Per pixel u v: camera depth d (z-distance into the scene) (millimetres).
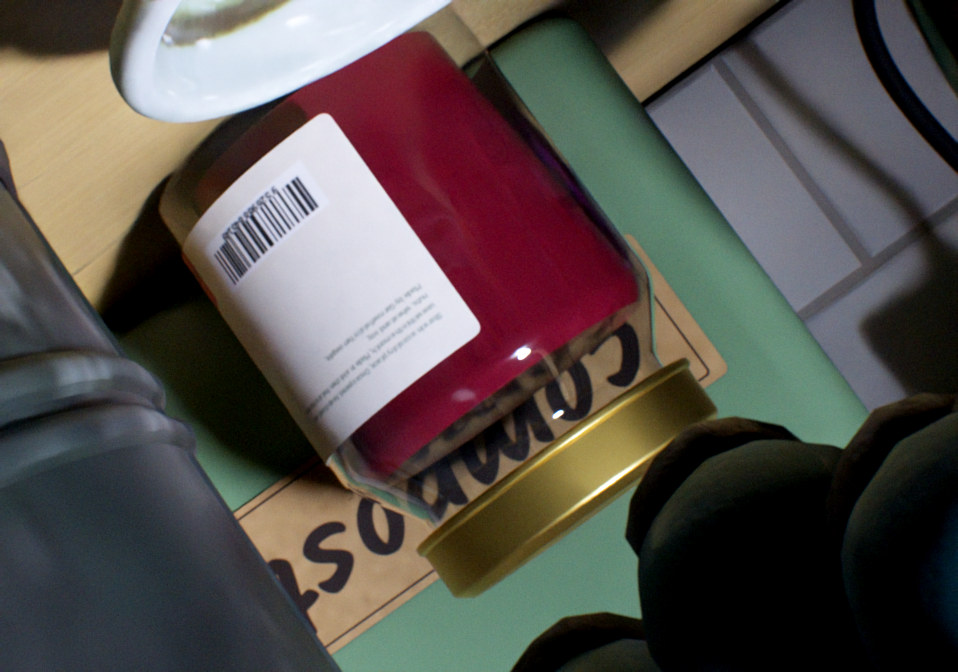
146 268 456
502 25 464
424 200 386
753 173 660
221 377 465
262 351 399
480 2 436
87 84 333
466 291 378
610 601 453
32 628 243
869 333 651
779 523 95
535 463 378
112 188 389
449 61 408
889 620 80
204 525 287
